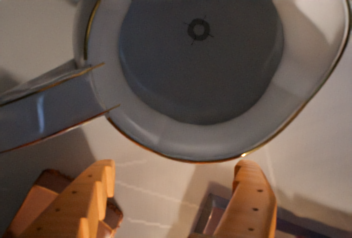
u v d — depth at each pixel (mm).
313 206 296
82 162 296
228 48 281
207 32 280
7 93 218
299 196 296
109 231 280
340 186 295
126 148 294
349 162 293
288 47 212
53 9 285
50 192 278
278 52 280
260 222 203
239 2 278
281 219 297
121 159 295
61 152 295
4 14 286
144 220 300
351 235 298
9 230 281
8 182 298
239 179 224
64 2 284
